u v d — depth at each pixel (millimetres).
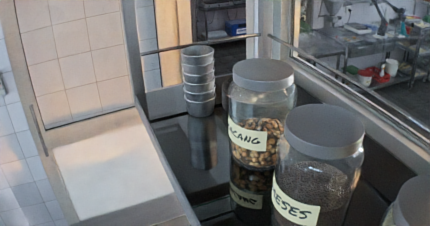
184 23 1937
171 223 2536
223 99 735
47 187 2100
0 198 1974
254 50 1034
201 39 5812
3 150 1845
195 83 671
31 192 2063
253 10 967
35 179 2034
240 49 5866
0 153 1844
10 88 1705
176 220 2563
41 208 2152
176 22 1914
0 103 1713
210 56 654
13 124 1806
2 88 1658
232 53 5701
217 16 6108
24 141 1886
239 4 5524
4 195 1979
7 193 1983
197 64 650
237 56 5569
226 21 5915
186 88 691
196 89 677
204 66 653
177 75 2080
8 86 1694
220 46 6036
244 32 5873
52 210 2199
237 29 5791
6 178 1935
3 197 1982
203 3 5330
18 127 1829
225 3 5339
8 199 2006
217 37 5767
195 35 4352
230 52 5746
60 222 2274
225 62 5351
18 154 1904
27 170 1980
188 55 695
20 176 1975
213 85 697
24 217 2124
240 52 5733
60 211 2231
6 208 2028
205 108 702
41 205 2142
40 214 2171
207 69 662
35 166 1993
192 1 4111
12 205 2040
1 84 1646
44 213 2181
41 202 2131
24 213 2110
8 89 1701
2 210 2020
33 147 1931
